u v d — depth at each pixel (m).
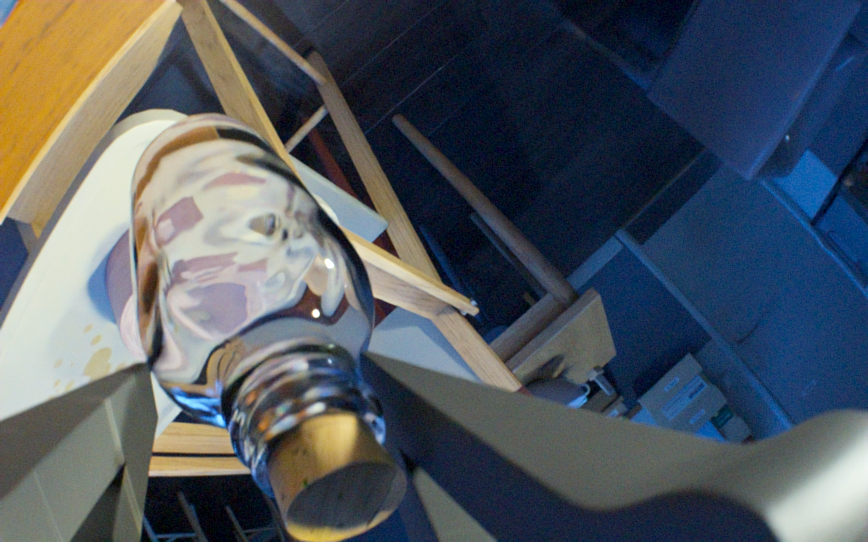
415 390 0.067
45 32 0.195
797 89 1.197
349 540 3.348
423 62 1.387
